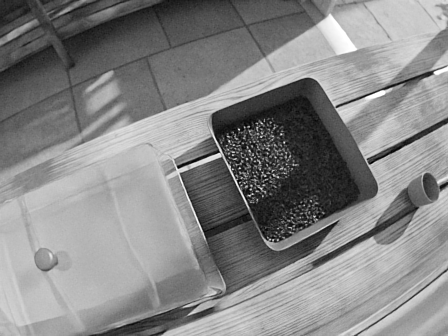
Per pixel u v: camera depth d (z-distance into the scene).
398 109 0.680
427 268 0.515
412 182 0.595
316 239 0.583
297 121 0.641
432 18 1.930
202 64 1.663
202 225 0.584
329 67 0.704
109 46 1.686
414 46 0.750
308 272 0.565
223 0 1.822
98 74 1.628
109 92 1.593
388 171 0.631
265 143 0.627
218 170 0.617
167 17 1.762
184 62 1.663
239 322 0.532
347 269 0.567
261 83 0.681
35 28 1.456
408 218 0.602
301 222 0.577
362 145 0.647
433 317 0.074
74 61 1.651
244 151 0.626
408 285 0.493
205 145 0.632
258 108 0.631
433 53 0.750
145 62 1.657
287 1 1.846
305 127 0.644
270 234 0.579
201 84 1.625
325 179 0.604
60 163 0.608
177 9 1.785
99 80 1.615
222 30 1.742
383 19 1.862
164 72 1.640
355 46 1.762
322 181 0.602
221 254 0.569
